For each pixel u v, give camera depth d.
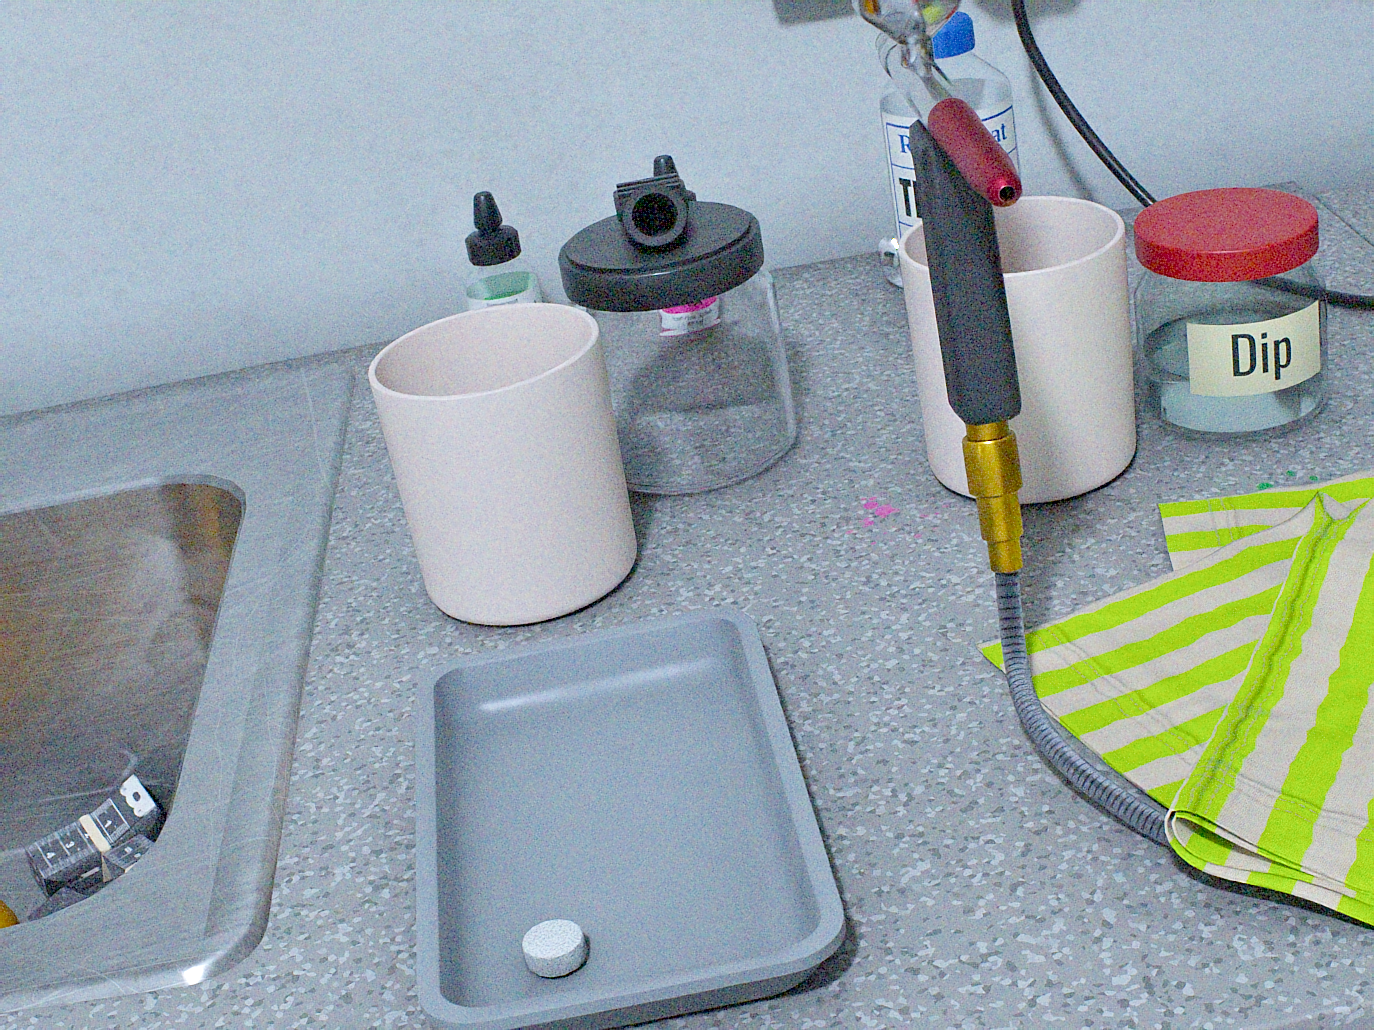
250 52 0.890
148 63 0.888
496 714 0.629
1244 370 0.701
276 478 0.826
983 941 0.499
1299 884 0.482
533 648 0.630
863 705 0.607
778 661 0.638
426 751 0.586
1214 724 0.559
